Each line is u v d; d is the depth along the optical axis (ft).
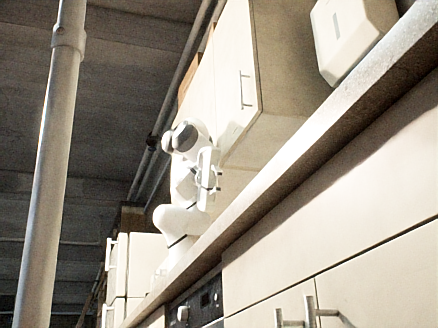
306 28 6.181
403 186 1.644
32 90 15.072
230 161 6.485
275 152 6.292
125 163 19.951
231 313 3.145
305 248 2.269
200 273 4.078
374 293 1.736
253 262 2.871
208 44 7.810
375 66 1.652
